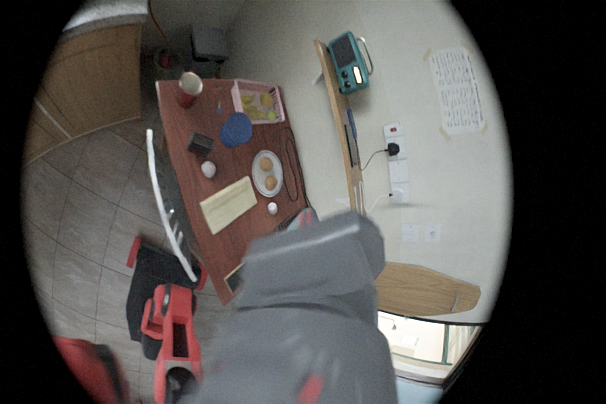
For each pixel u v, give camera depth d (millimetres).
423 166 469
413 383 564
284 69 826
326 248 90
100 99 484
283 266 95
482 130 226
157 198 388
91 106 473
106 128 757
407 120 473
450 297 388
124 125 849
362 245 90
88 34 188
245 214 674
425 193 485
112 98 542
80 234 622
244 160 680
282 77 855
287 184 863
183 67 1120
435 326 1548
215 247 575
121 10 208
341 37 451
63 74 209
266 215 753
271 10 723
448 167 384
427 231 495
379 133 579
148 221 971
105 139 758
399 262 617
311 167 909
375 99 545
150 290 811
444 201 421
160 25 723
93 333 553
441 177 416
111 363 84
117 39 294
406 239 581
